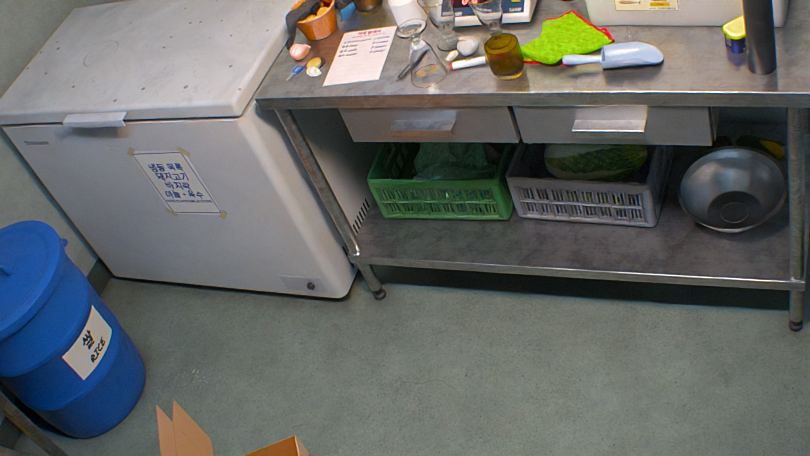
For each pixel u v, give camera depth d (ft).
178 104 7.932
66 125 8.530
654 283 8.603
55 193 9.857
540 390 8.216
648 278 7.841
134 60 8.717
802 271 7.184
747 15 5.709
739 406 7.465
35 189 9.970
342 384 8.948
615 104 6.426
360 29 7.852
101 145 8.822
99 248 10.481
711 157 8.055
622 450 7.557
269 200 8.593
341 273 9.411
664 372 7.930
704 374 7.783
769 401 7.398
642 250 7.990
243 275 9.820
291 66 7.795
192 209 9.144
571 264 8.136
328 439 8.558
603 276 8.022
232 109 7.727
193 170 8.617
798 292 7.357
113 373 9.153
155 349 10.051
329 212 8.653
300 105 7.524
